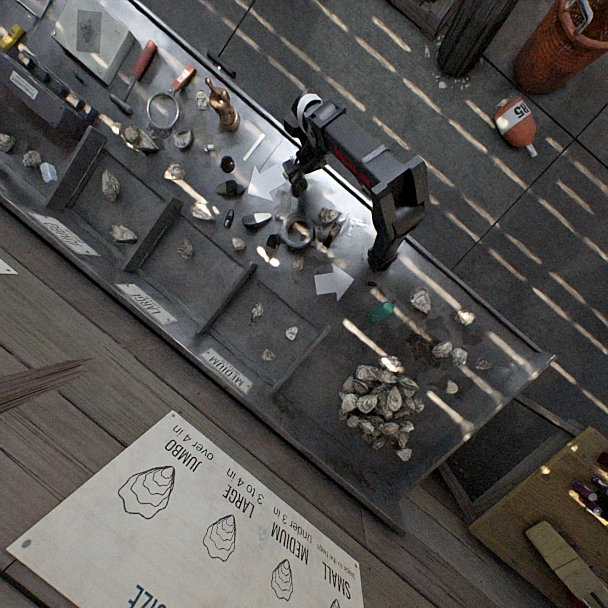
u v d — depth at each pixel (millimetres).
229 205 805
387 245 504
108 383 517
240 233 814
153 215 847
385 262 671
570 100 1448
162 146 798
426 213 407
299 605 428
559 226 1539
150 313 726
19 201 731
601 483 930
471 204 1564
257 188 789
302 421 828
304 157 583
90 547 318
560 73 1288
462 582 804
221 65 774
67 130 763
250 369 869
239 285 811
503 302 1625
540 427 1712
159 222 791
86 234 842
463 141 1522
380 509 732
